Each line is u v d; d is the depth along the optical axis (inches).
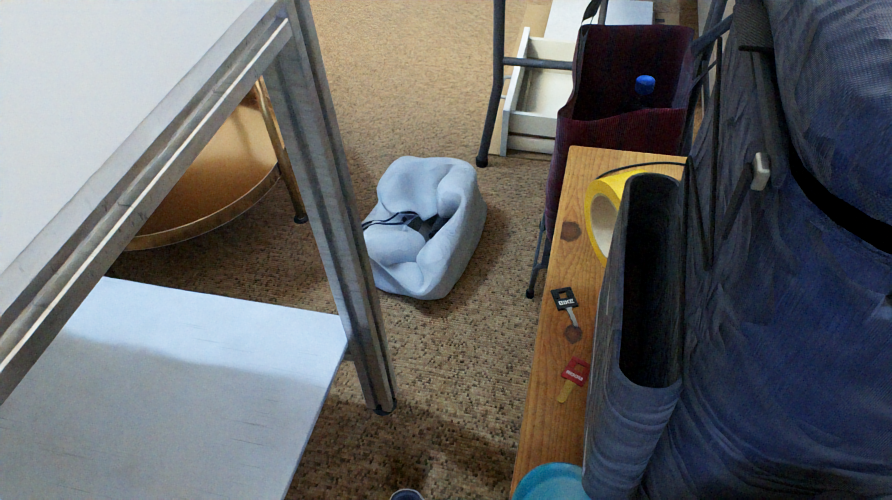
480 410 44.07
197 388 35.73
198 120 17.63
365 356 39.09
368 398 42.53
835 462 12.21
